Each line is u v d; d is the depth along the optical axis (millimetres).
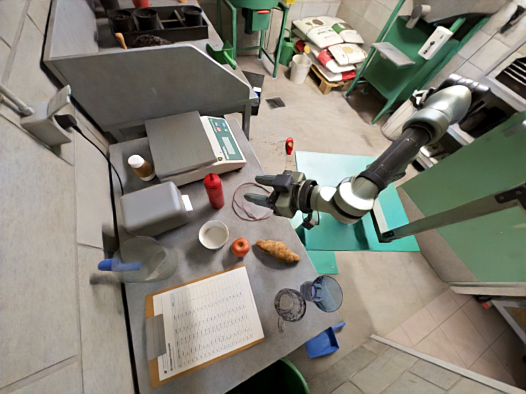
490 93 1640
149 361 461
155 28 995
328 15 2708
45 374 280
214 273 572
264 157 1889
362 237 734
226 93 827
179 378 456
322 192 312
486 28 1534
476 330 1370
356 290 1404
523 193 320
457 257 1344
